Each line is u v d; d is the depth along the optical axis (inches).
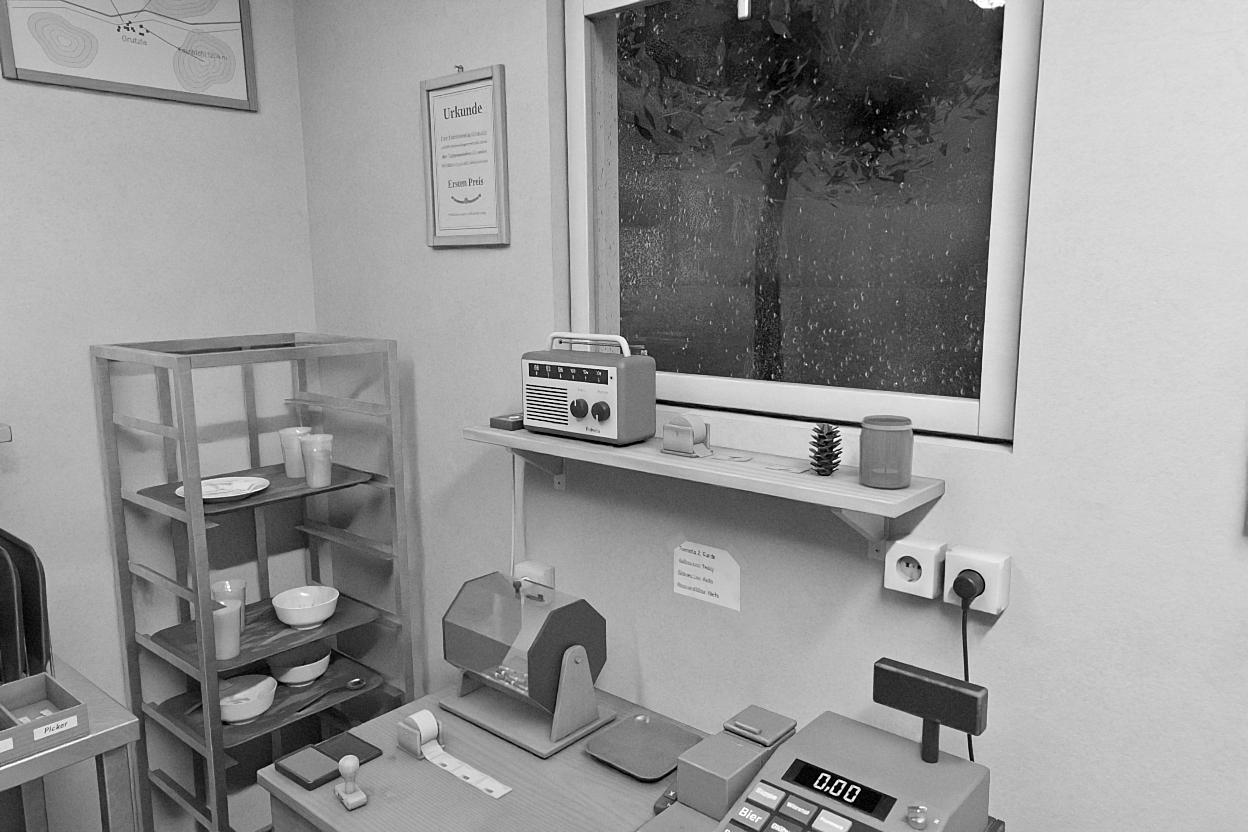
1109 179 44.67
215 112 84.97
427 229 79.26
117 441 81.45
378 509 91.53
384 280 85.65
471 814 56.45
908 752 49.05
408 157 80.76
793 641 60.42
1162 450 44.70
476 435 69.05
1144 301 44.36
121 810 63.06
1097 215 45.21
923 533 53.36
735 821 45.74
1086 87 44.82
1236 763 44.50
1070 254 46.23
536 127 69.85
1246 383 42.14
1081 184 45.49
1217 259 42.24
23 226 74.56
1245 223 41.39
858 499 48.41
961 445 51.78
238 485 82.00
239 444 89.84
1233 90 41.08
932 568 51.22
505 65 71.18
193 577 70.50
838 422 59.23
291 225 91.59
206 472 87.68
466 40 73.75
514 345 74.82
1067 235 46.20
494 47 71.72
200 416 86.70
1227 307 42.23
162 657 79.05
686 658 66.88
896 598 55.06
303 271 93.05
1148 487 45.31
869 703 57.26
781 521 59.78
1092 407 46.49
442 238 78.07
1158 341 44.20
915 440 53.35
